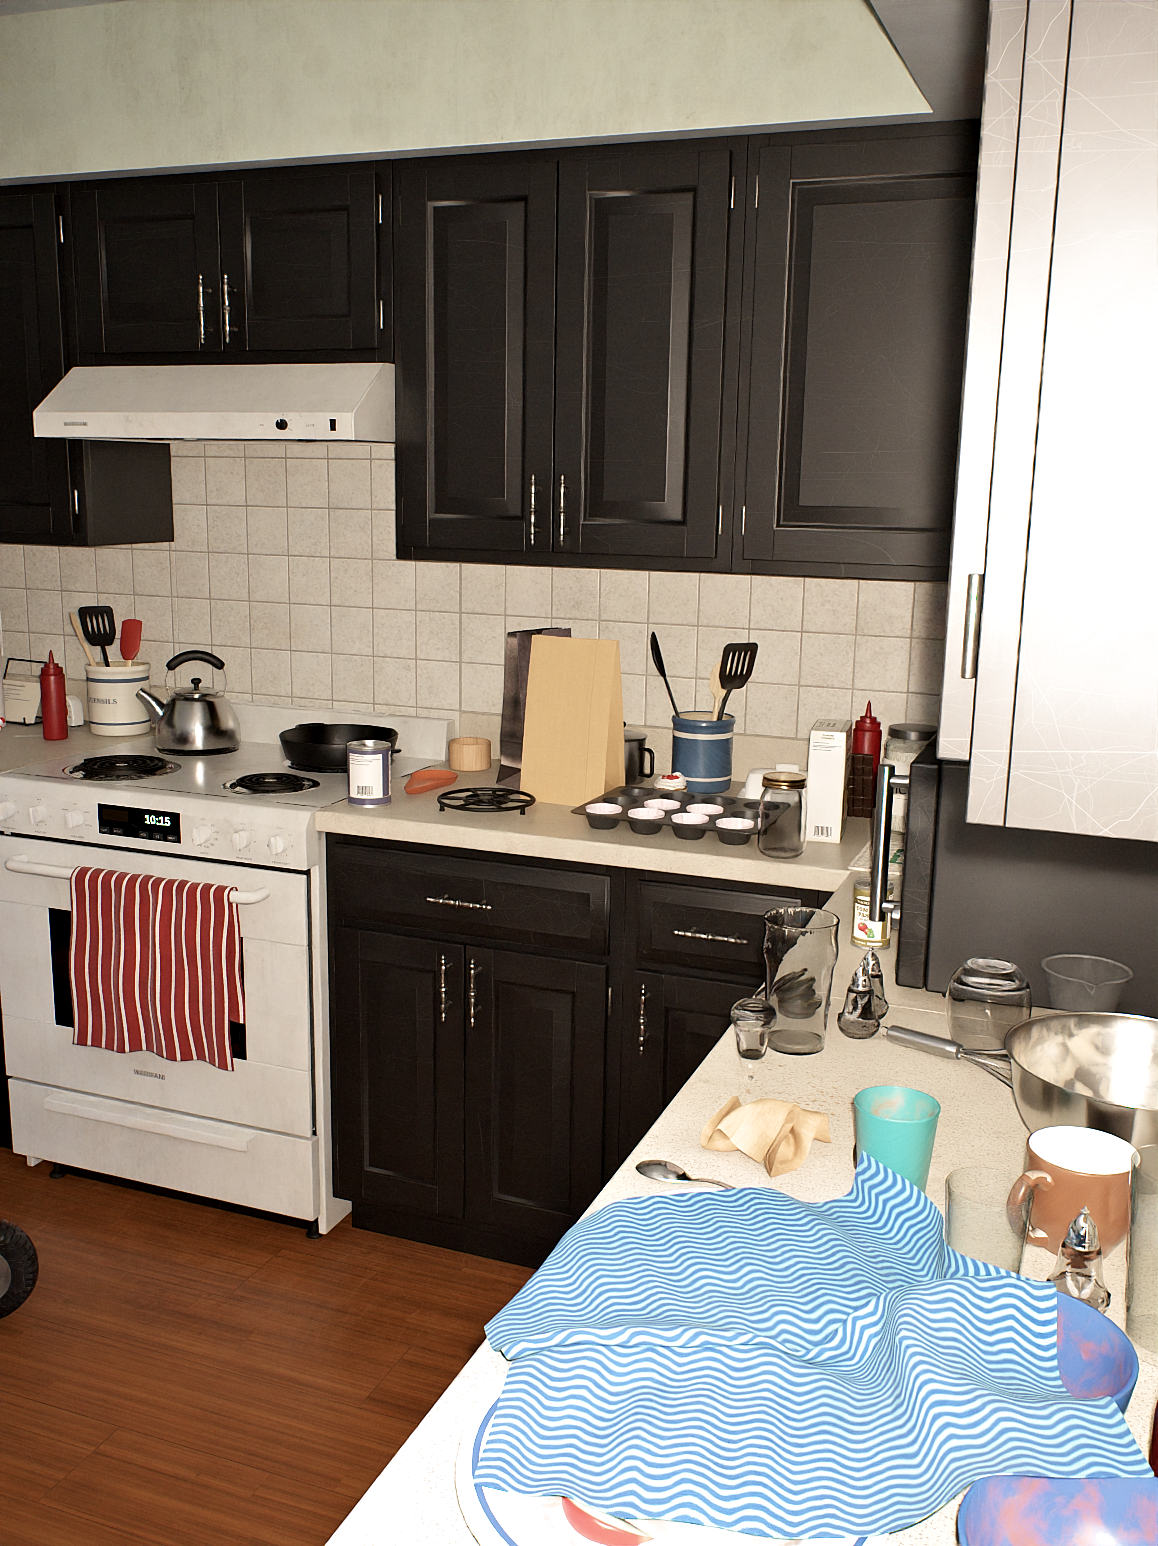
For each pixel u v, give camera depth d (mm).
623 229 2589
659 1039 2542
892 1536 863
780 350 2527
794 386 2536
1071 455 664
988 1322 985
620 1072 2607
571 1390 959
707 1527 852
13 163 2989
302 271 2835
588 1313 1071
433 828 2612
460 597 3202
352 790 2731
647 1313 1055
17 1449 2292
